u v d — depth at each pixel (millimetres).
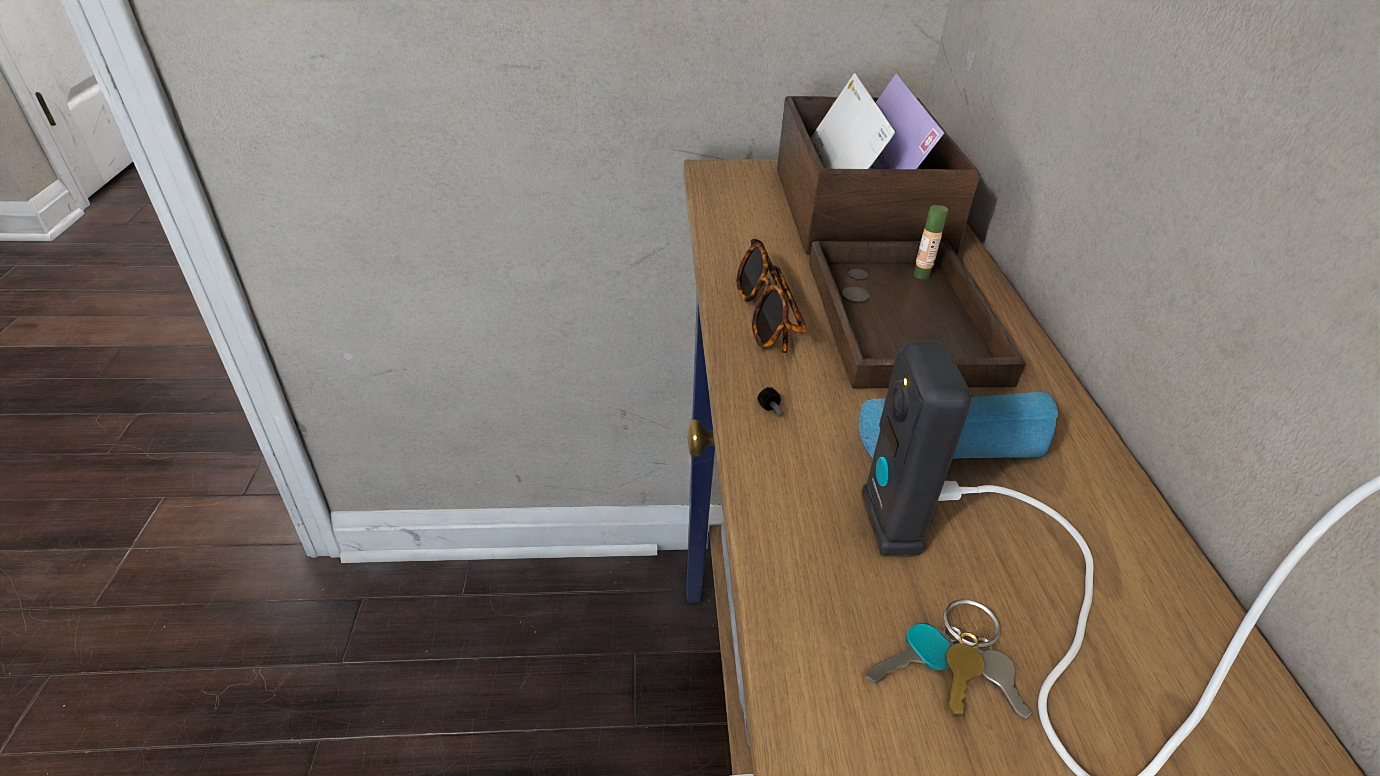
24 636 1294
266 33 882
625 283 1115
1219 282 487
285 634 1311
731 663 1098
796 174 790
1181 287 520
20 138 2201
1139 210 563
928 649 415
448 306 1123
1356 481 397
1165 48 536
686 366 1217
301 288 1091
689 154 998
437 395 1226
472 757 1163
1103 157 606
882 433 455
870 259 729
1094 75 618
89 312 2007
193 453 1631
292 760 1152
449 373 1199
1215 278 490
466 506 1390
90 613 1331
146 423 1696
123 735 1173
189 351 1898
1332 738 390
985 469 529
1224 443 484
